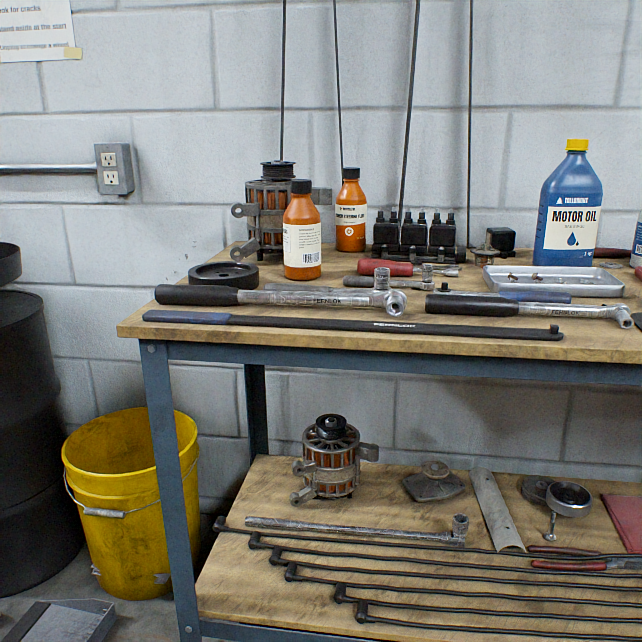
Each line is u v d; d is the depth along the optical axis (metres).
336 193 1.231
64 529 1.401
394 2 1.087
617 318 0.742
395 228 1.073
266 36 1.142
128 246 1.348
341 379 1.385
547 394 1.317
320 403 1.417
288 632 0.951
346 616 0.959
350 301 0.800
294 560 1.064
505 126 1.133
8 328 1.178
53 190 1.328
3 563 1.295
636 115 1.089
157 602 1.308
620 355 0.675
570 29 1.056
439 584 1.023
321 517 1.199
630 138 1.105
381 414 1.401
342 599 0.976
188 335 0.755
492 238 1.096
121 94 1.226
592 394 1.300
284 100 1.180
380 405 1.393
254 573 1.052
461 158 1.167
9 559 1.299
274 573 1.052
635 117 1.091
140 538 1.244
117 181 1.244
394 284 0.908
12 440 1.234
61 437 1.382
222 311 0.815
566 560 1.073
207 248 1.319
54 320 1.453
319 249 0.956
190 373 1.444
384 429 1.415
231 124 1.213
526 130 1.130
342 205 1.123
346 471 1.201
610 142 1.113
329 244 1.229
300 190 0.918
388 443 1.427
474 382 1.337
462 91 1.122
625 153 1.116
